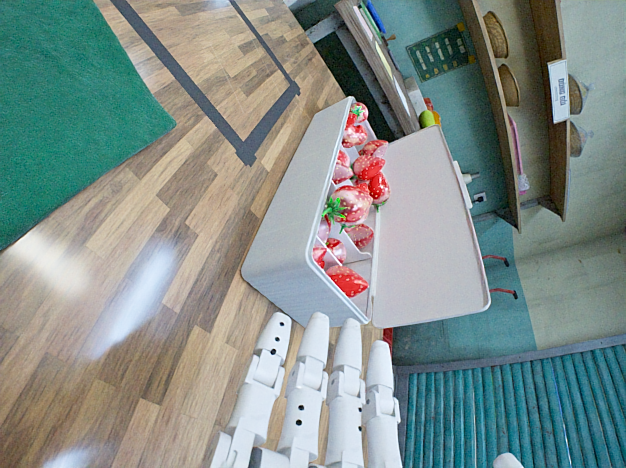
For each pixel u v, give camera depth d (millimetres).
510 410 1423
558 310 1653
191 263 186
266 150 298
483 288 198
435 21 1030
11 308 88
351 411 99
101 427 104
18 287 93
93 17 136
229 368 186
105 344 122
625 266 1465
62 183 115
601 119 1097
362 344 368
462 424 1553
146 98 170
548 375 1407
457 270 225
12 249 94
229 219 228
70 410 95
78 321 113
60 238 116
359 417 99
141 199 164
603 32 809
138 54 179
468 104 1294
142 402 127
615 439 948
